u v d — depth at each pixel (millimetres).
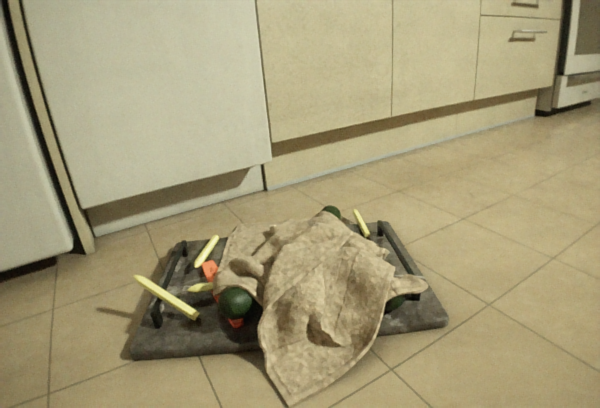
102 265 699
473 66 1167
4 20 540
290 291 480
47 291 626
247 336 482
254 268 518
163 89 703
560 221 720
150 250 741
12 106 546
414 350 457
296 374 431
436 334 478
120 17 619
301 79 862
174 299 517
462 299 537
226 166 829
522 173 976
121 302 589
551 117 1568
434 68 1077
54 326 538
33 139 586
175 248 711
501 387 391
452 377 413
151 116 709
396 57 987
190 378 441
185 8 671
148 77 681
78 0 574
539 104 1581
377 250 582
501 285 557
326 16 838
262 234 726
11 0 525
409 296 531
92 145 669
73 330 529
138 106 690
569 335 446
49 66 587
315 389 411
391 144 1180
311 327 472
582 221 711
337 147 1069
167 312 536
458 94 1173
